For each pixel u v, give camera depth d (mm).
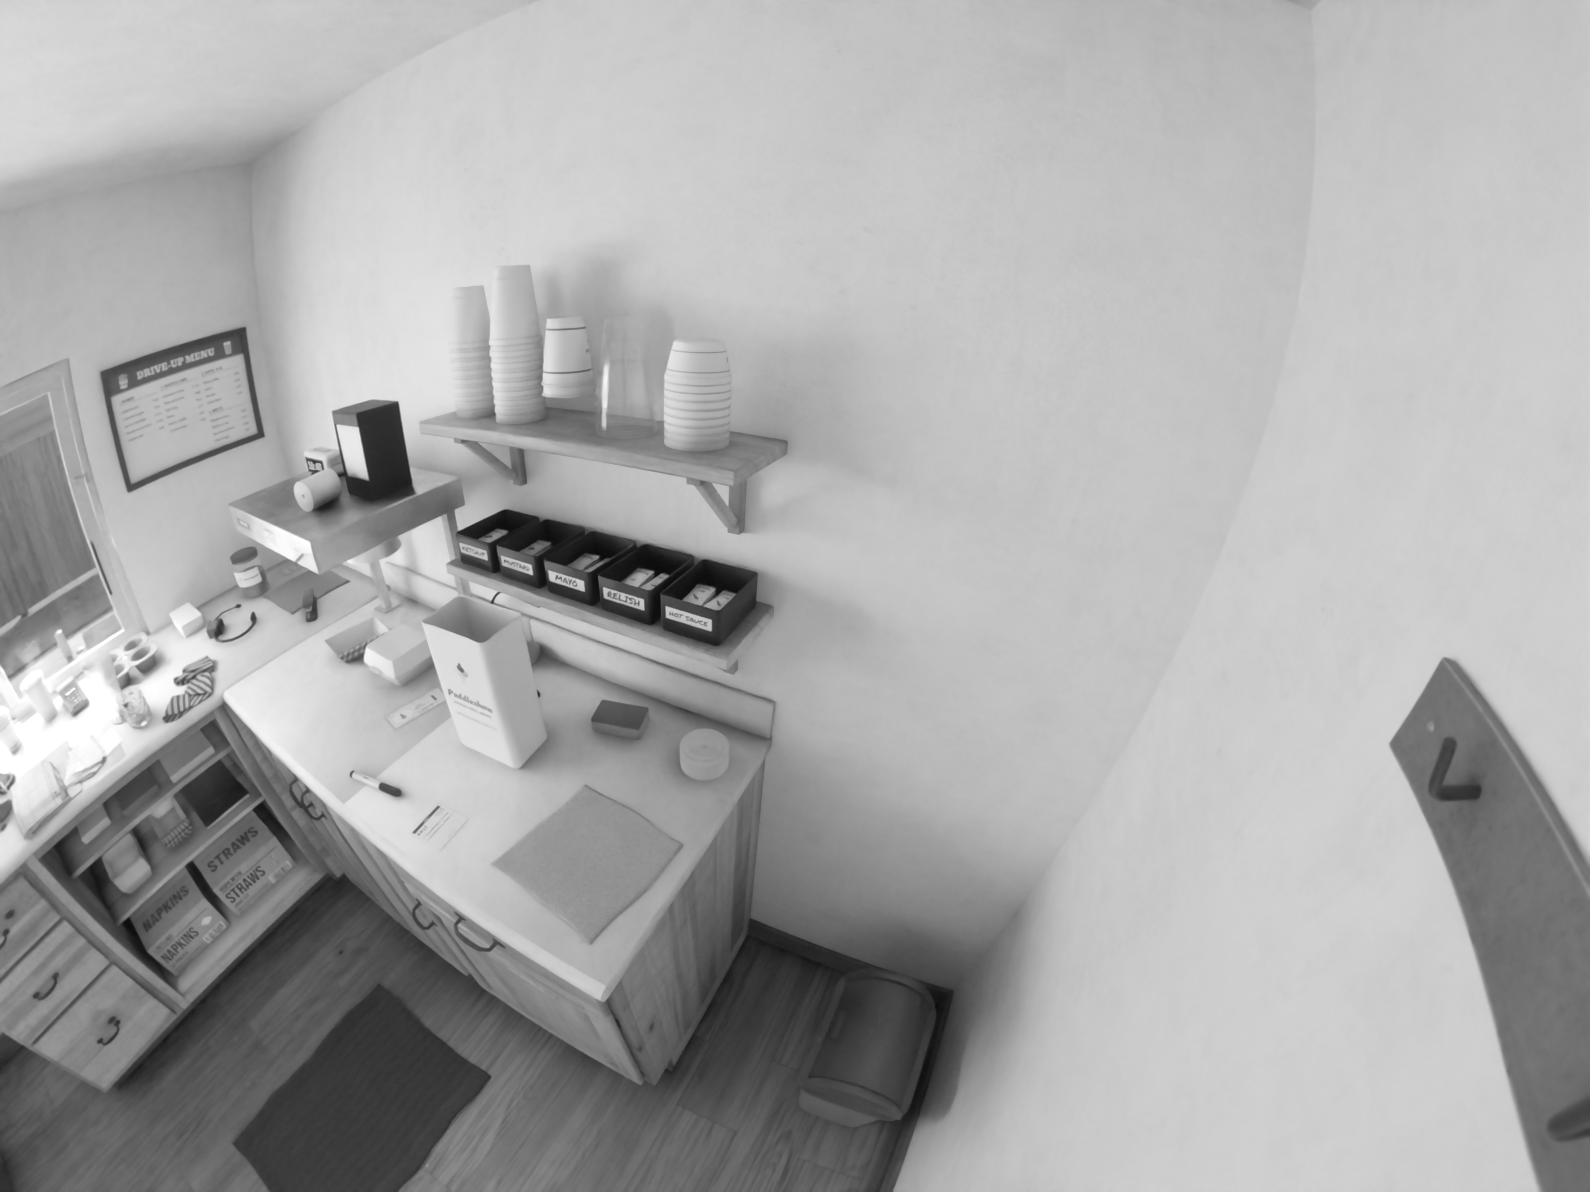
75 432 868
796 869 1420
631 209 788
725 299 810
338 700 1155
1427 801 200
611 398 976
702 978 1295
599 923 797
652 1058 1076
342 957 1380
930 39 513
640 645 1244
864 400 805
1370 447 346
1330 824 313
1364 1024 178
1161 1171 278
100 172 538
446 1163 927
